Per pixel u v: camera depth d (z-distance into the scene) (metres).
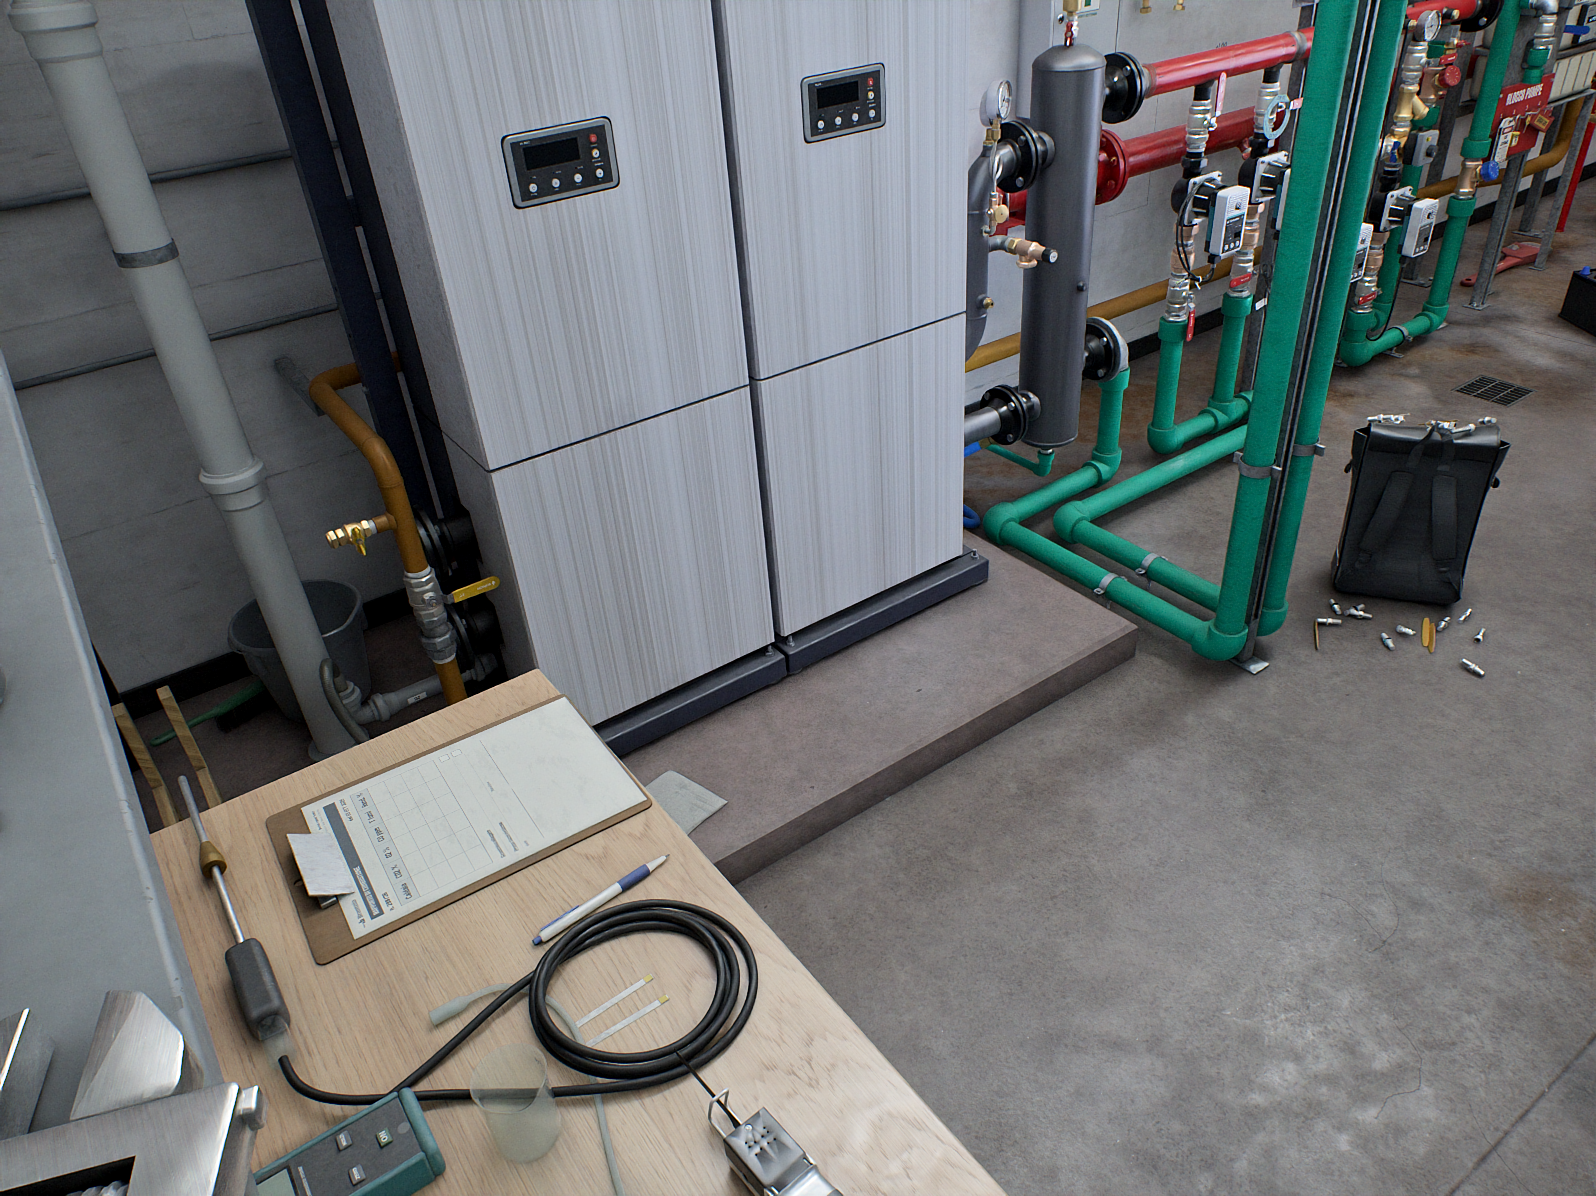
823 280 2.212
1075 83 2.599
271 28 1.844
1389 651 2.705
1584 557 2.981
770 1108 0.860
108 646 2.550
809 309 2.222
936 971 2.030
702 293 2.065
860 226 2.208
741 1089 0.875
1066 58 2.589
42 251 2.169
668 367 2.090
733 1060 0.896
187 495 2.510
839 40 2.008
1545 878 2.112
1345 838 2.226
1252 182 3.190
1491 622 2.775
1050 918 2.112
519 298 1.867
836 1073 0.881
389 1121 0.837
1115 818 2.312
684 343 2.088
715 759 2.394
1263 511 2.416
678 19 1.822
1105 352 3.102
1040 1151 1.742
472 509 2.160
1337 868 2.165
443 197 1.728
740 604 2.452
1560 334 4.196
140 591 2.540
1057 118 2.648
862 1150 0.828
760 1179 0.776
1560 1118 1.730
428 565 2.101
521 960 0.992
